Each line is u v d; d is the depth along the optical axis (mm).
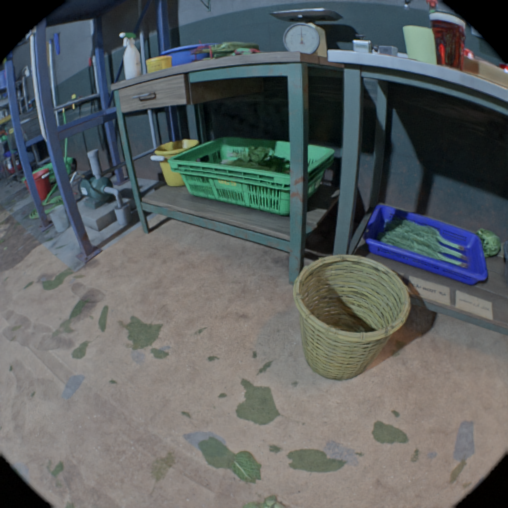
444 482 403
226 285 1070
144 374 764
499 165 800
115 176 2280
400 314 573
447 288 740
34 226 1667
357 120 580
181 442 595
